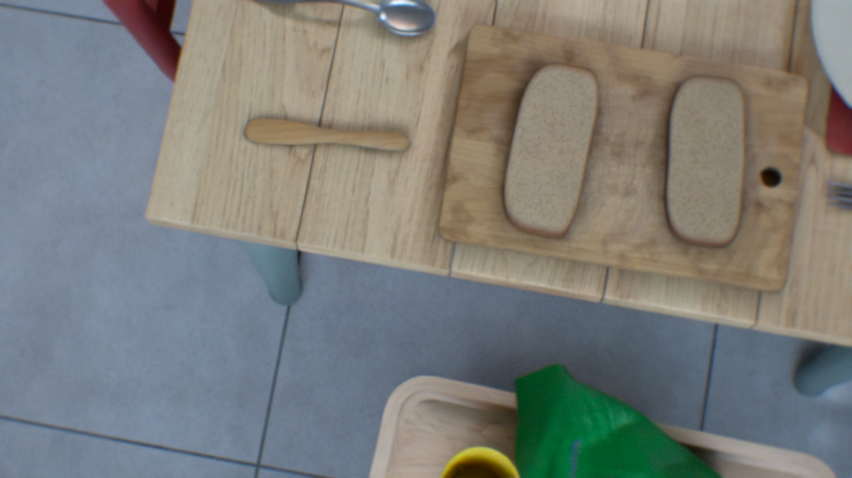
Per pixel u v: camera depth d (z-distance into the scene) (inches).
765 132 64.70
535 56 65.34
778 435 92.69
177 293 94.36
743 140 63.98
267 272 83.34
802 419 92.89
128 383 93.23
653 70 65.23
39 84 97.04
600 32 66.31
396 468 62.89
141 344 93.72
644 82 65.12
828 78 65.94
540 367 93.51
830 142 65.16
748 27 66.39
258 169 65.04
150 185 95.73
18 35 97.70
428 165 65.10
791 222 63.92
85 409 92.90
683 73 65.21
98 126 96.49
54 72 97.20
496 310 94.21
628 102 64.94
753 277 63.44
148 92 96.94
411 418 63.30
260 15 66.42
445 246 64.40
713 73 65.22
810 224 64.63
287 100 65.65
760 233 63.82
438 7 66.52
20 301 94.22
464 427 63.23
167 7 73.38
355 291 94.42
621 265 63.62
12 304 94.18
